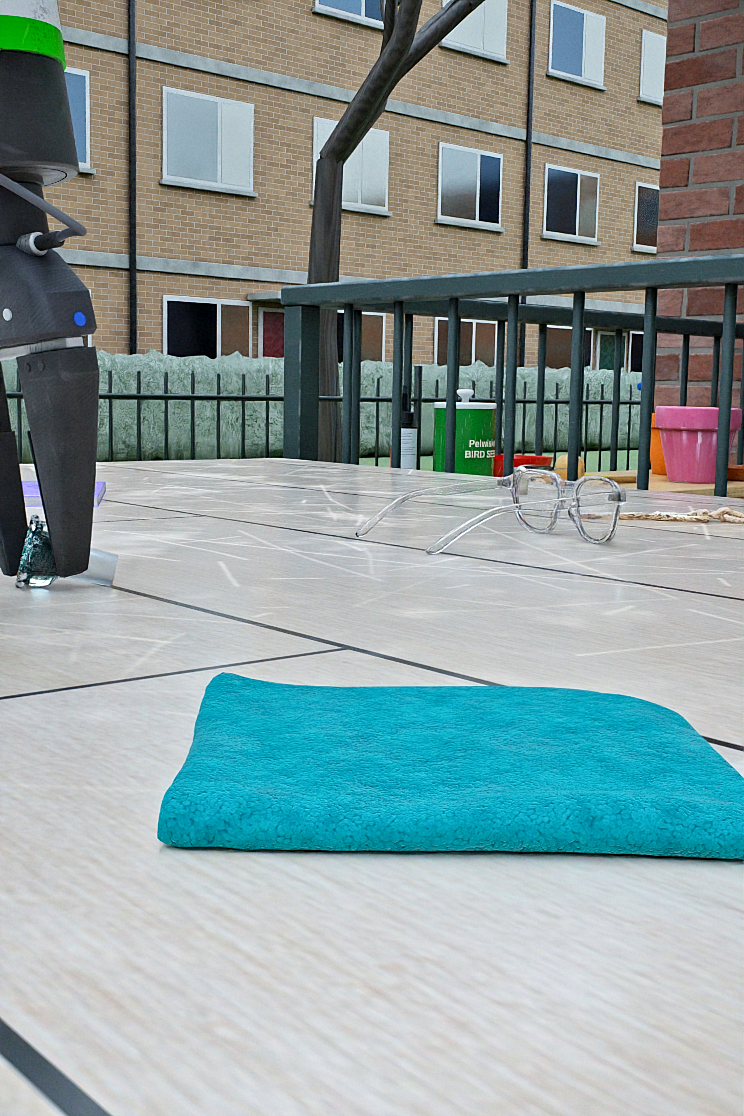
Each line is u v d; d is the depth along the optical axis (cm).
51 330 61.3
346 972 23.7
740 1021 22.1
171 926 25.5
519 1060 20.7
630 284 152.5
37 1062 20.3
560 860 29.5
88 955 24.2
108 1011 22.0
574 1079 20.1
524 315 230.4
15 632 55.2
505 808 29.6
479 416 195.4
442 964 24.1
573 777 33.1
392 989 23.0
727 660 52.2
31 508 109.8
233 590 67.7
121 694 44.5
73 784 34.4
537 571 77.1
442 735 36.9
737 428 218.6
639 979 23.6
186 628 56.9
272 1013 22.1
